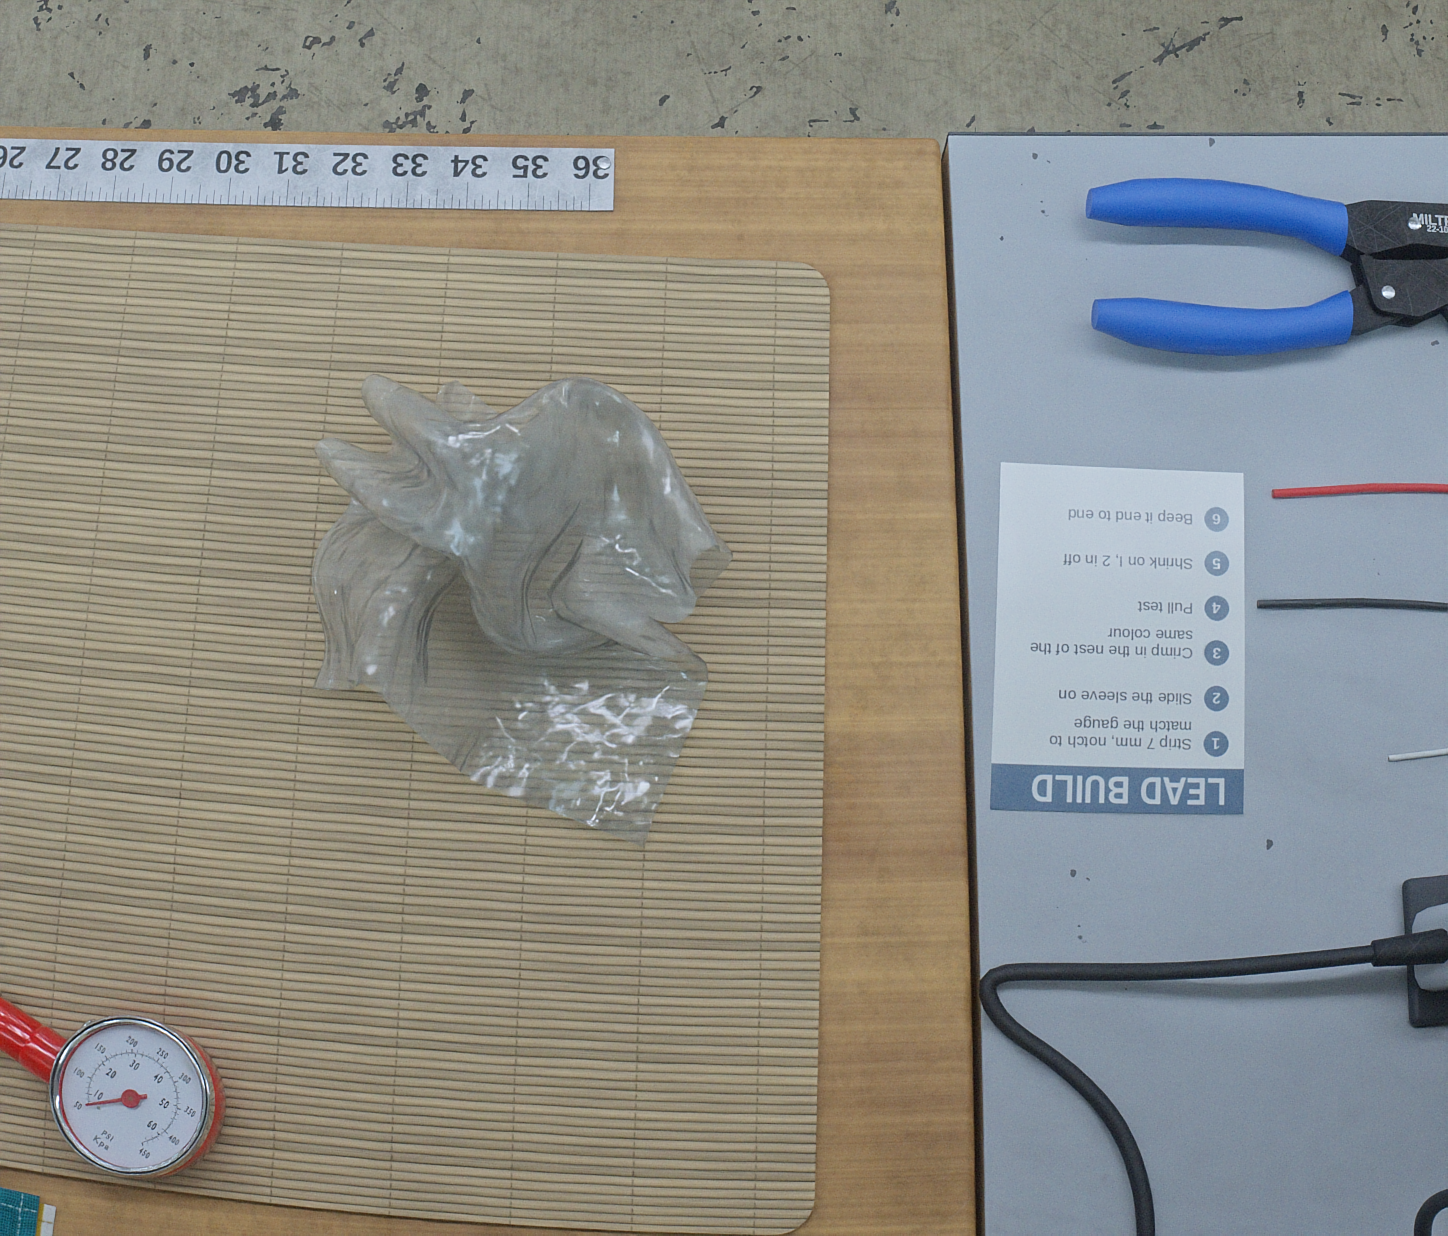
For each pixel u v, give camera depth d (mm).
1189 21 1968
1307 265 881
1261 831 769
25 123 1876
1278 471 838
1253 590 815
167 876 742
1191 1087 720
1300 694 795
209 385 836
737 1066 719
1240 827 769
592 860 754
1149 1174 704
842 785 775
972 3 1968
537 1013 725
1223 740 785
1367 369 860
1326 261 883
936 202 890
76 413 827
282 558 804
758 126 1902
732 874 753
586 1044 720
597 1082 714
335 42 1927
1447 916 719
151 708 773
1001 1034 730
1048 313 868
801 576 809
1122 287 875
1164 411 850
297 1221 685
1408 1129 711
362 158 889
